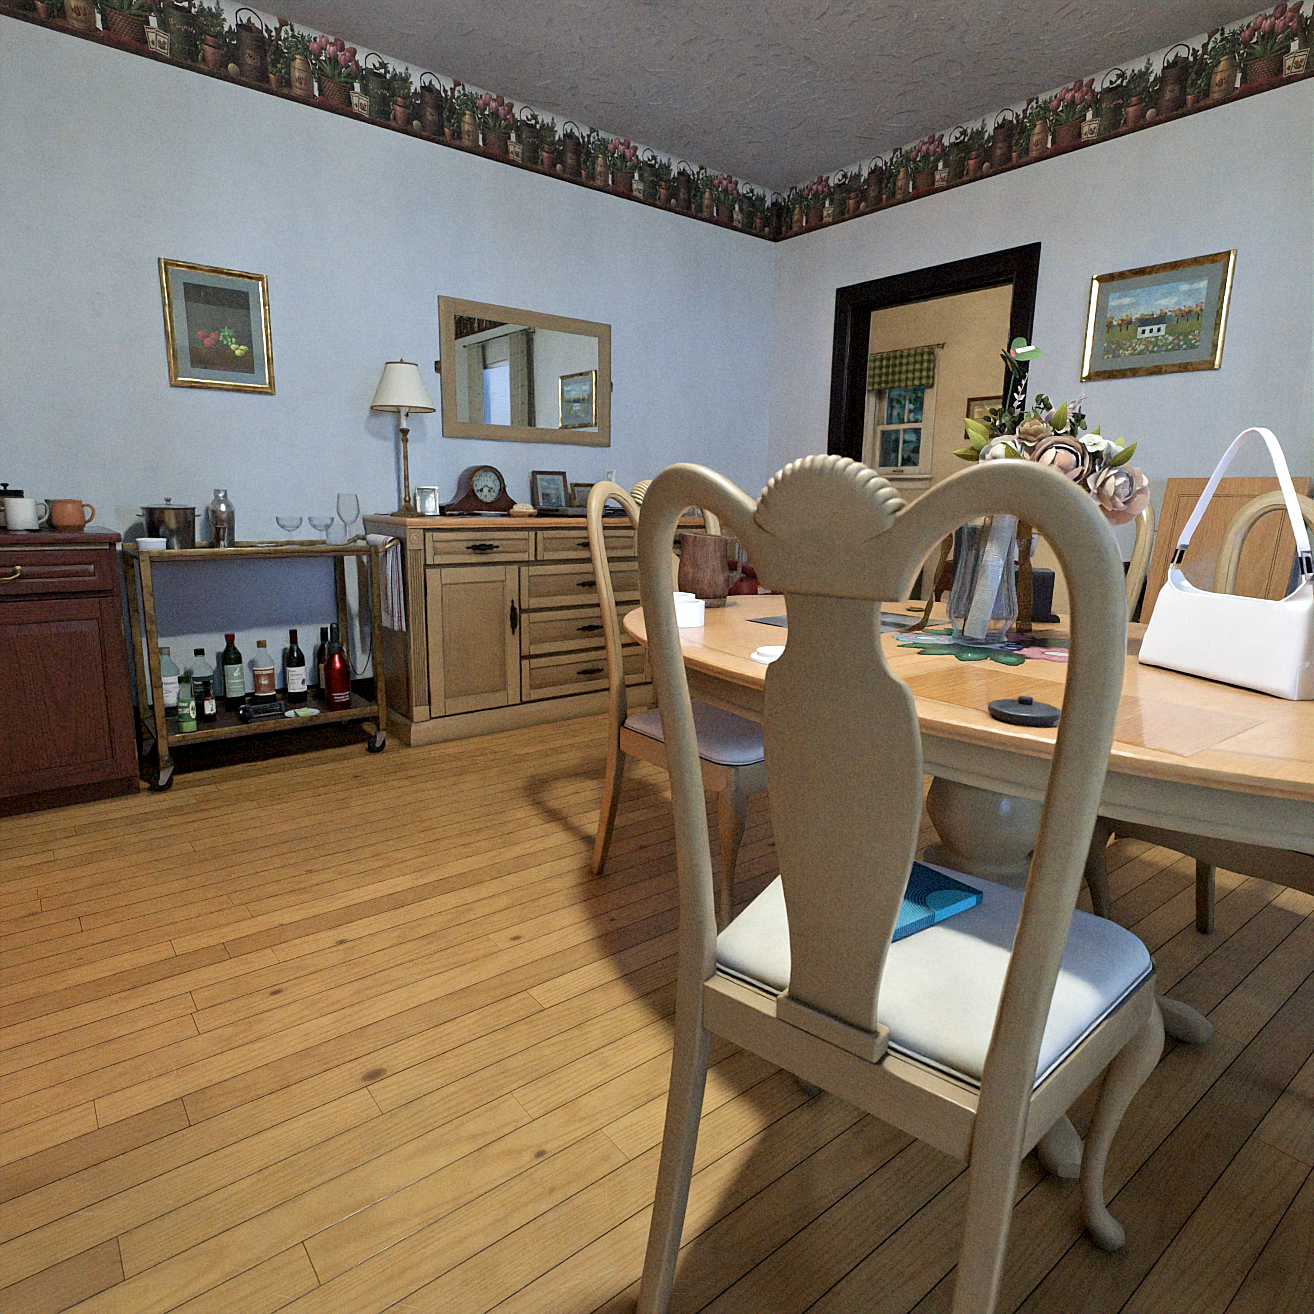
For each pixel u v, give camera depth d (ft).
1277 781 2.775
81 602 8.438
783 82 11.517
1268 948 6.438
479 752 10.876
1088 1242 3.859
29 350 9.210
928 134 13.079
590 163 13.105
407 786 9.584
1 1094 4.673
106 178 9.395
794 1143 4.405
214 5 9.769
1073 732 2.223
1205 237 10.383
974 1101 2.691
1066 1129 4.240
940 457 22.611
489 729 11.733
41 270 9.169
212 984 5.720
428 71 11.370
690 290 14.713
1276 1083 4.943
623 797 9.356
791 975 3.060
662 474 2.788
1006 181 12.246
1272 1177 4.256
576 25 10.214
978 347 21.442
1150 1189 4.163
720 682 4.754
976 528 6.145
